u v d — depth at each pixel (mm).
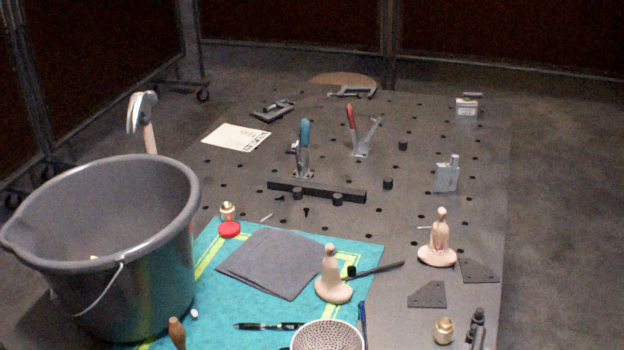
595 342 1957
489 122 1663
